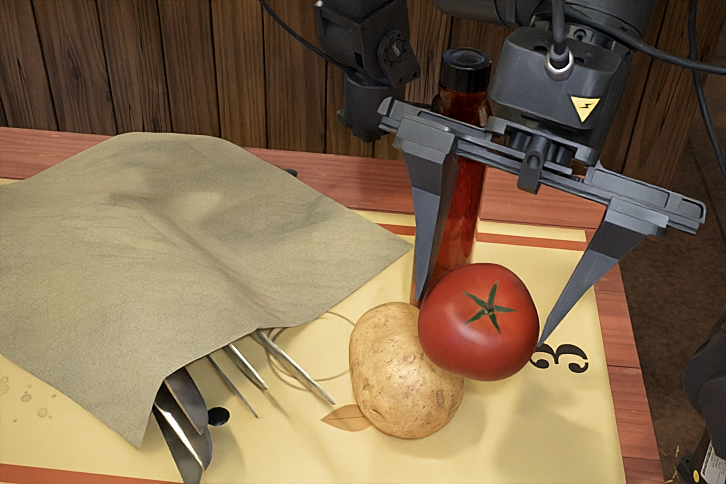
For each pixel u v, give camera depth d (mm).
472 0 461
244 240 727
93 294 611
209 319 594
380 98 832
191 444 516
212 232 732
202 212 756
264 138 1985
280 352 582
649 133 1876
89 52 1893
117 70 1913
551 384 614
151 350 564
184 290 612
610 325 665
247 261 702
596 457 566
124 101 1960
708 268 1941
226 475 544
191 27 1829
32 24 1862
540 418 590
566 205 786
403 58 800
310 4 1772
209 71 1890
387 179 808
